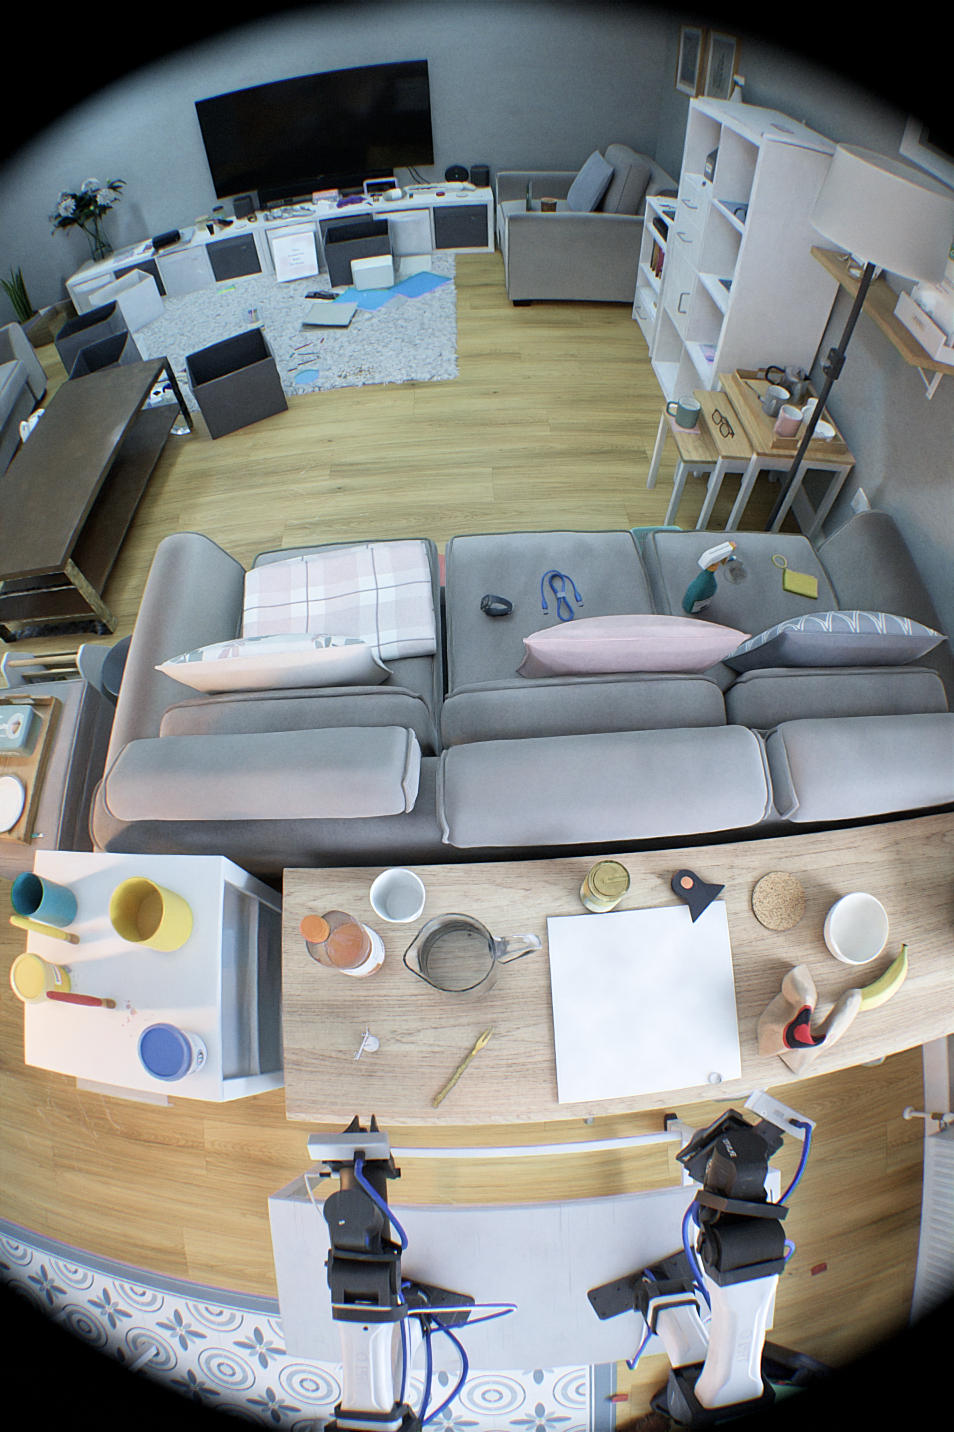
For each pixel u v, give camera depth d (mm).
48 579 2149
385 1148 612
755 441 1859
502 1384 1123
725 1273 427
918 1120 1418
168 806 955
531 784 996
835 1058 871
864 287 1126
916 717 1050
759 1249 438
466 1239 801
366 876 1031
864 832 1037
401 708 1189
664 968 953
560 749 1024
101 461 2027
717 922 981
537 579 1692
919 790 988
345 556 1710
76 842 1534
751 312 1822
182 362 2983
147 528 2441
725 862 1027
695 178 1814
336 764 966
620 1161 1462
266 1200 1406
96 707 1690
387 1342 471
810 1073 864
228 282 3426
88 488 1965
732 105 1435
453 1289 756
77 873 947
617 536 1780
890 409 1612
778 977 939
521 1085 885
